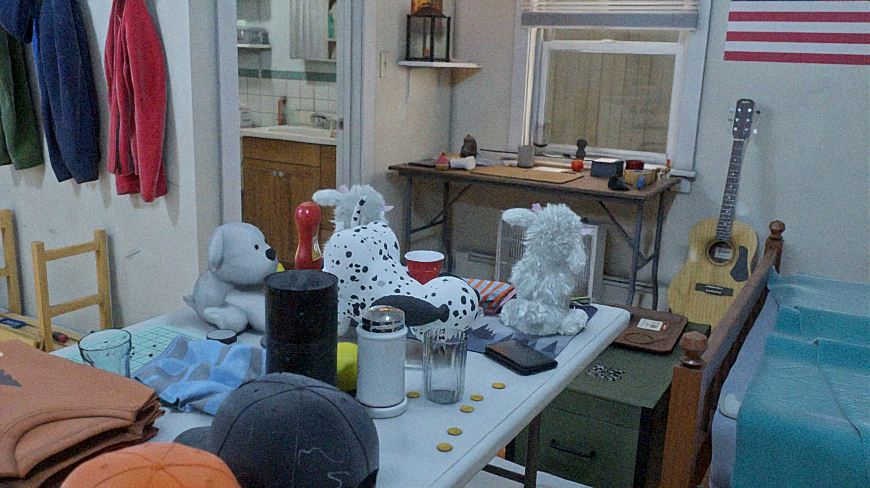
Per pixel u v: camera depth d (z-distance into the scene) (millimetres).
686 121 3512
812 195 3320
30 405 950
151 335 1350
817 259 3357
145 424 977
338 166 3536
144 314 2908
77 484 690
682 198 3602
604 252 3512
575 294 3899
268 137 4165
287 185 4189
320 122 4496
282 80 4681
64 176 2905
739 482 1648
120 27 2535
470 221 4203
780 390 1760
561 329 1422
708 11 3378
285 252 4288
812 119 3265
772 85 3319
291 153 4132
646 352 2436
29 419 918
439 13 3583
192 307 1437
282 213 4245
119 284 2951
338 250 1297
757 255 3480
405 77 3692
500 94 3972
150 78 2574
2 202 3249
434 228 4166
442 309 1219
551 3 3697
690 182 3555
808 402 1707
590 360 1387
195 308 1413
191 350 1223
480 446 1018
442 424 1068
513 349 1304
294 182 4161
